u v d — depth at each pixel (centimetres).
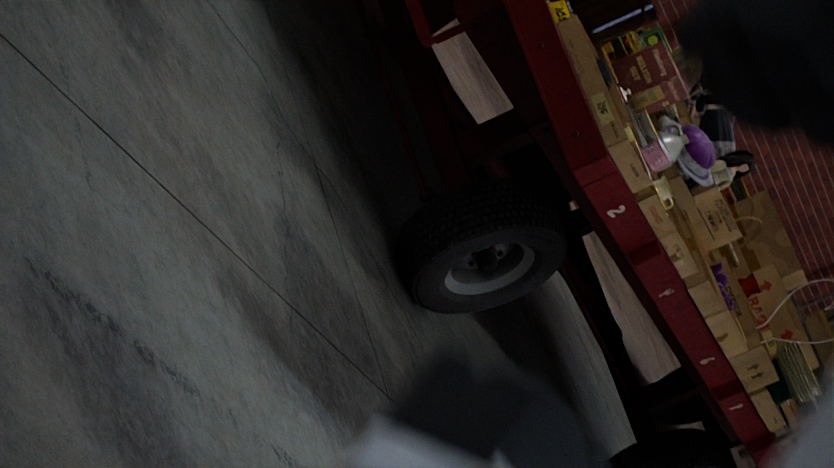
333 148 595.0
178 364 367.0
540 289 919.7
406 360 564.0
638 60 591.7
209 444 364.1
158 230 390.9
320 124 591.8
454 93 680.4
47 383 302.2
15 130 336.7
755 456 722.6
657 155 566.0
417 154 743.6
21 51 357.4
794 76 18.9
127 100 408.9
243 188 470.1
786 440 723.1
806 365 697.3
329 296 507.1
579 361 943.7
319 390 456.9
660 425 1186.9
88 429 310.2
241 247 445.4
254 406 401.9
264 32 571.2
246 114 505.7
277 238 480.9
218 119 475.6
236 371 400.5
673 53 701.3
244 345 414.0
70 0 400.3
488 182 595.0
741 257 813.8
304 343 462.3
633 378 841.3
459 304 618.5
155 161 409.4
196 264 405.9
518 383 17.3
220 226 436.1
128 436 325.8
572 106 525.8
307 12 651.3
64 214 342.4
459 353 17.9
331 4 703.6
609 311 860.0
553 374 839.4
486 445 17.0
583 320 1034.1
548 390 17.1
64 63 378.8
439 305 614.6
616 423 979.0
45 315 313.6
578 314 1024.0
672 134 604.8
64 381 309.3
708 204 642.6
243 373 404.6
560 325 933.3
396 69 785.2
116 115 396.9
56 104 363.7
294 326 460.3
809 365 763.1
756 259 811.0
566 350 914.9
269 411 410.7
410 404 17.8
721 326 624.4
